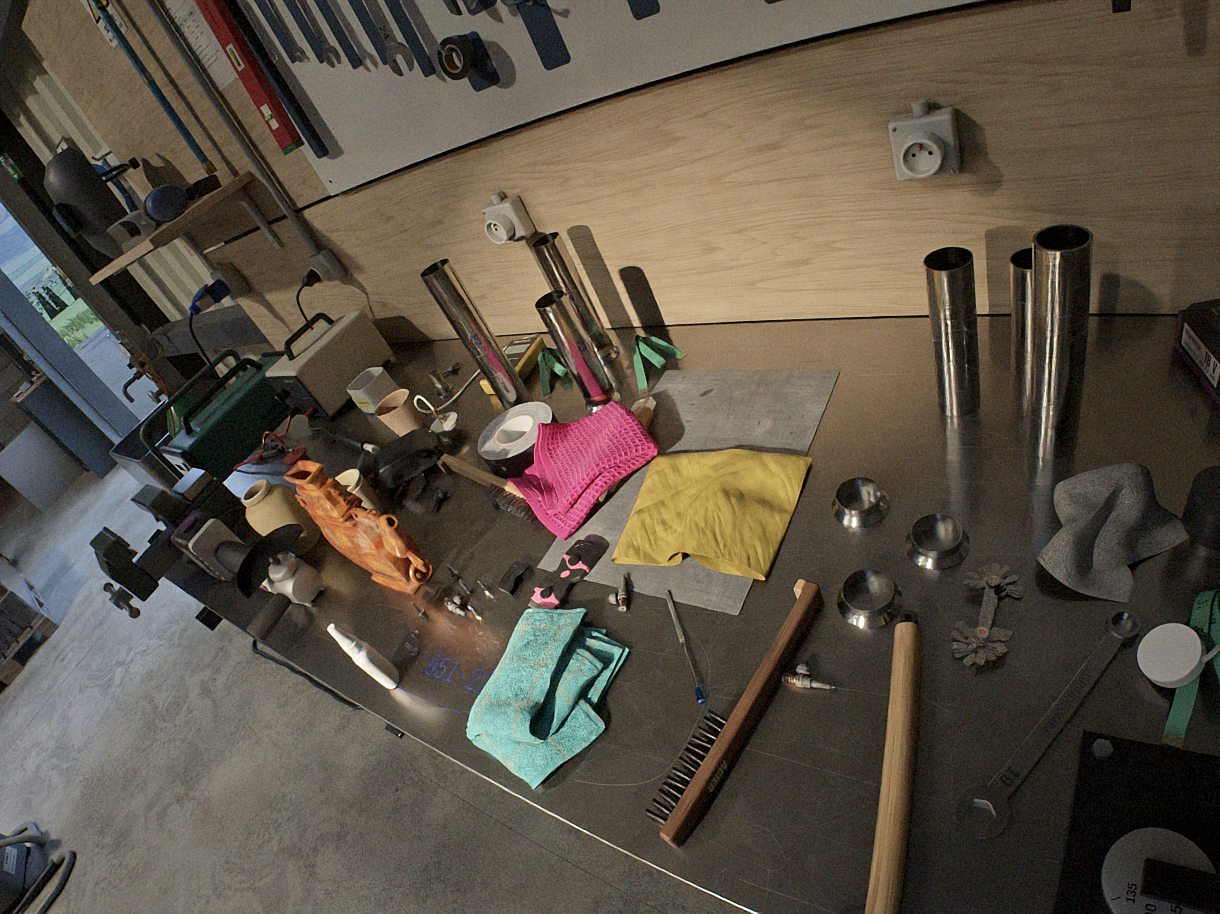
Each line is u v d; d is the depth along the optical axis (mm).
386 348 1541
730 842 502
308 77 1056
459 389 1296
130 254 1325
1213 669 430
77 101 1499
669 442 907
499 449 990
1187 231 621
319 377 1404
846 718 539
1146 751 407
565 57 825
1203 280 646
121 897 1767
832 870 456
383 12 847
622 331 1198
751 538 702
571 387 1124
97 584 3590
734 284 1009
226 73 1164
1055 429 608
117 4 1139
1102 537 527
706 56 740
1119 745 419
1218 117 526
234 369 1813
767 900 459
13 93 1917
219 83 1196
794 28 669
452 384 1317
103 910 1750
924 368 811
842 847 466
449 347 1477
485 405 1203
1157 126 565
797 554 686
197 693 2397
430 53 912
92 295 2479
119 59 1279
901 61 656
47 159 2188
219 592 1113
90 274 2460
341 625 905
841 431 791
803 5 645
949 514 643
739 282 1002
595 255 1102
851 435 779
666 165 905
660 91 822
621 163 938
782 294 979
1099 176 635
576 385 1123
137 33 1183
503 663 692
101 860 1919
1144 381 650
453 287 938
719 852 500
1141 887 330
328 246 1460
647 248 1038
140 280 2581
